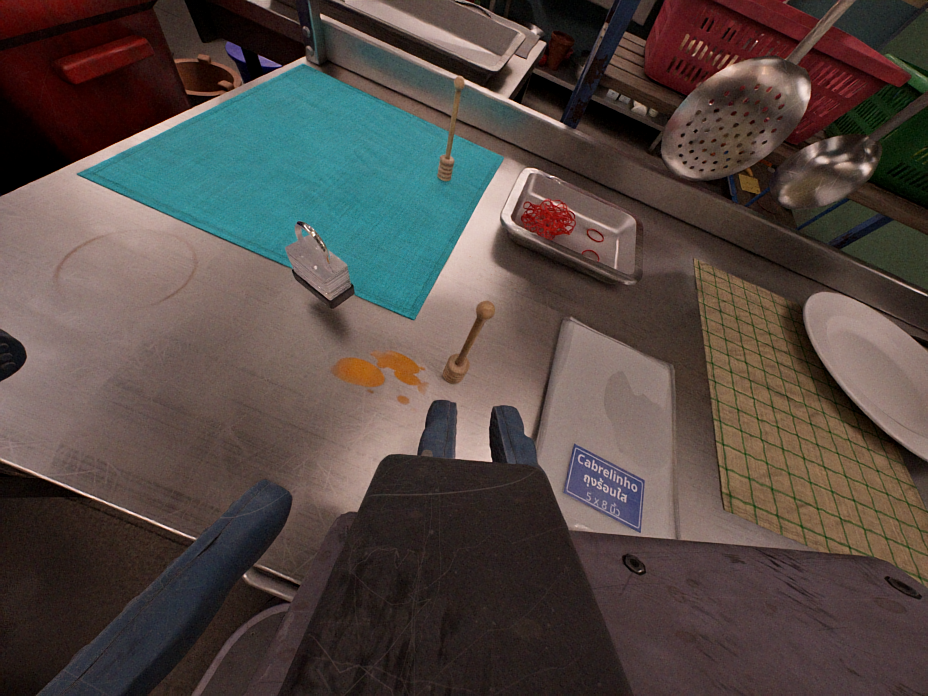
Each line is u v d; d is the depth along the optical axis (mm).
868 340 435
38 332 210
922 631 50
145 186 287
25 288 222
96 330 219
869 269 460
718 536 252
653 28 543
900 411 373
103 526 737
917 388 407
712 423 308
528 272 353
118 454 188
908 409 379
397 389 250
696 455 285
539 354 300
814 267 483
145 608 63
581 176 491
